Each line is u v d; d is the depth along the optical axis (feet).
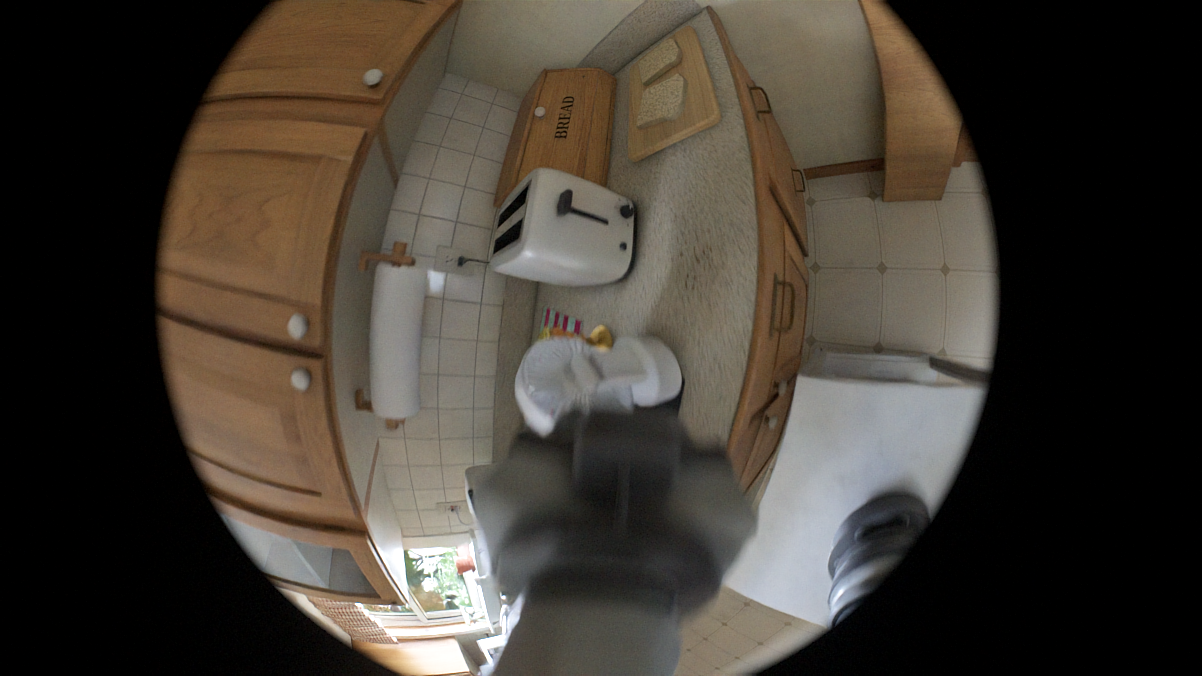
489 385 2.219
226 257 0.369
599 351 0.948
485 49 1.517
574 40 1.443
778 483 0.808
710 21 0.849
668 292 1.124
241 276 0.447
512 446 0.289
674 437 0.208
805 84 1.123
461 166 1.986
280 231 0.578
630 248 1.291
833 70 0.798
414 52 0.826
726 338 0.844
